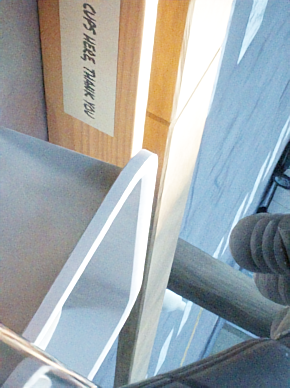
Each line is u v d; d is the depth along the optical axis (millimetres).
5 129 737
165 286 1852
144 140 1109
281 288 189
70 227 687
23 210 695
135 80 803
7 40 760
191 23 870
